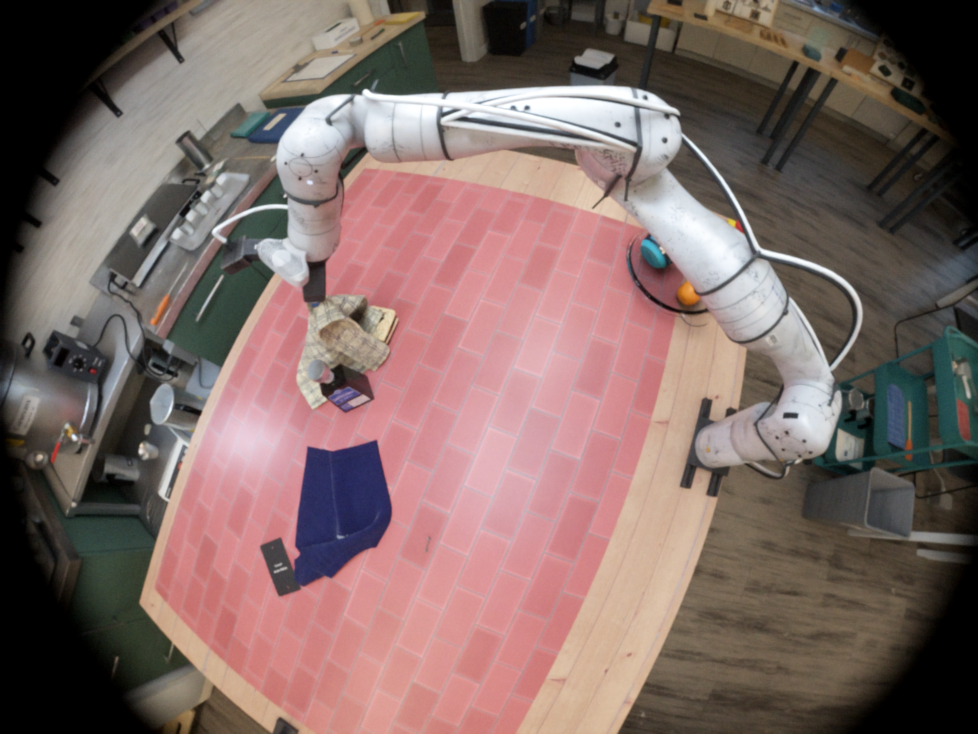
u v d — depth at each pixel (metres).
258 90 1.090
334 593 0.605
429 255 0.859
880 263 1.625
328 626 0.579
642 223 0.348
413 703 0.516
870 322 1.487
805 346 0.324
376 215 0.926
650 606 0.565
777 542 1.184
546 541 0.628
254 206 0.898
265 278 1.081
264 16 0.895
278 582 0.609
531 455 0.686
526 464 0.681
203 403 0.941
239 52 0.904
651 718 0.974
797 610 1.056
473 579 0.611
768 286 0.292
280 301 0.855
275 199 0.968
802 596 1.075
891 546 1.066
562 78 2.377
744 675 0.989
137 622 0.698
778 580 1.123
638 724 0.970
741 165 1.939
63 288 0.666
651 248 0.740
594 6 2.752
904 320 1.376
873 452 1.088
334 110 0.256
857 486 0.917
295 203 0.325
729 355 0.724
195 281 0.775
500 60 2.567
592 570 0.602
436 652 0.558
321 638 0.568
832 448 1.133
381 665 0.548
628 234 0.846
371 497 0.670
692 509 0.623
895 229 1.662
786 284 1.602
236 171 0.897
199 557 0.629
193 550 0.635
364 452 0.702
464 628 0.576
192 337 0.838
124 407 1.009
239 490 0.688
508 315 0.788
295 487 0.687
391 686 0.530
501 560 0.621
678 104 2.212
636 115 0.241
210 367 1.044
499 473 0.678
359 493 0.674
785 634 1.026
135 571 0.704
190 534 0.650
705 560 1.205
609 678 0.518
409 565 0.625
